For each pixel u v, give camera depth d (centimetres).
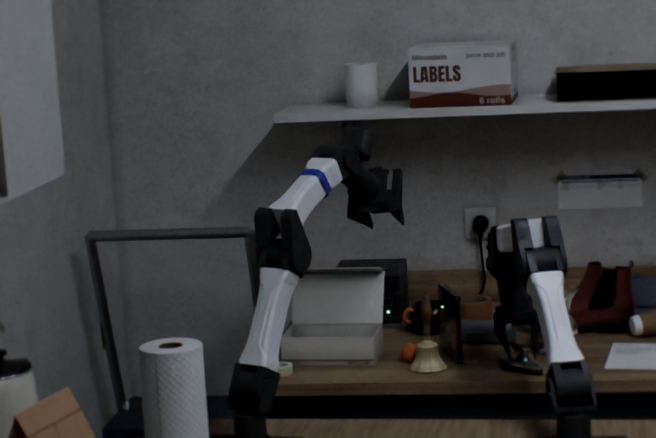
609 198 383.1
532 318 321.0
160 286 403.7
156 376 260.2
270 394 292.1
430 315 327.4
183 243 400.7
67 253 360.8
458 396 324.7
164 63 392.9
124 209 401.3
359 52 385.5
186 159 396.6
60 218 356.5
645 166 380.6
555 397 280.6
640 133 379.4
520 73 380.8
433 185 388.8
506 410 323.8
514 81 368.6
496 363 331.3
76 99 370.7
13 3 240.5
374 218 392.5
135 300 405.3
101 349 385.1
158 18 391.0
